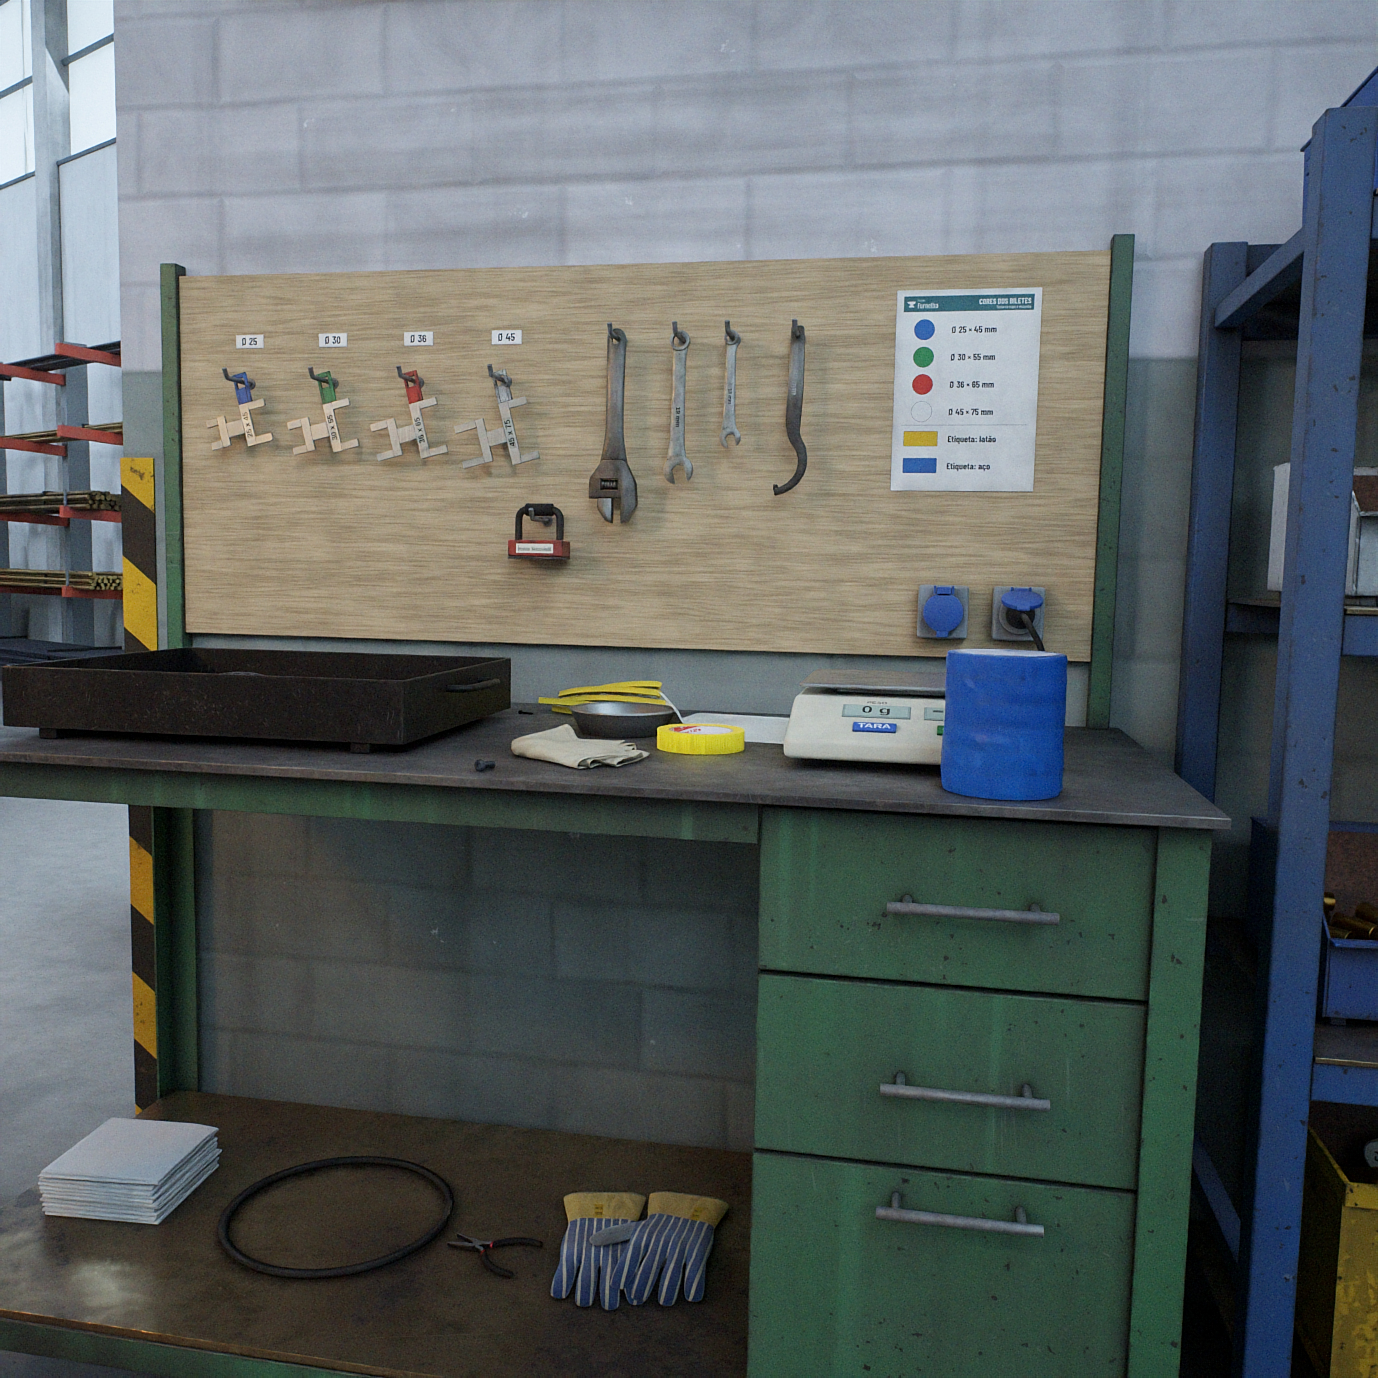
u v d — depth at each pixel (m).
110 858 4.602
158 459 2.125
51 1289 1.585
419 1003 2.121
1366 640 1.266
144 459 2.126
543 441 1.964
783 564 1.907
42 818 5.279
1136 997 1.240
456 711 1.607
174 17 2.047
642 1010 2.044
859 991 1.294
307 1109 2.120
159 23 2.053
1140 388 1.809
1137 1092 1.248
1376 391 1.749
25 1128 2.420
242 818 2.155
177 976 2.175
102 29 11.596
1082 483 1.812
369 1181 1.878
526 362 1.957
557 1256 1.684
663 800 1.313
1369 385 1.750
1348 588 1.363
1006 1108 1.276
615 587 1.962
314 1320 1.531
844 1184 1.316
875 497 1.871
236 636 2.126
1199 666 1.777
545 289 1.941
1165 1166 1.240
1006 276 1.807
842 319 1.857
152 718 1.493
